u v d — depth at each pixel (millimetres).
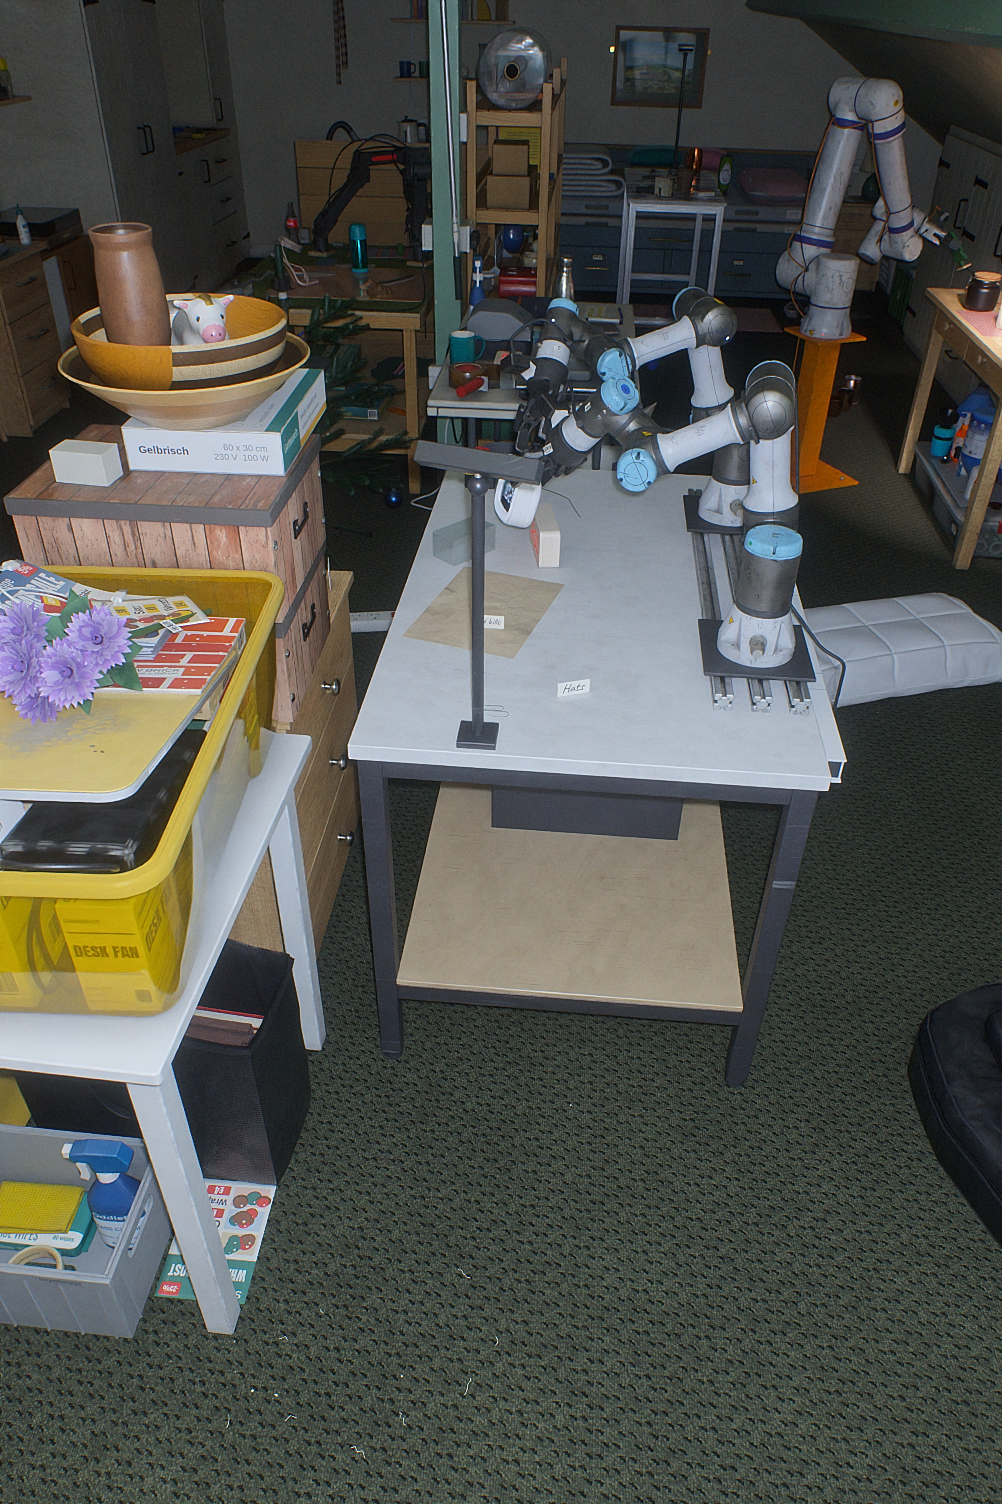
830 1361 1613
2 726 1227
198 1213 1415
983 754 2912
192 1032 1667
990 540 3943
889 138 3824
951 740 2964
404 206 5024
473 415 2992
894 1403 1566
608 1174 1864
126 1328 1600
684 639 1868
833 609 3224
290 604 1703
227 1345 1616
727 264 6816
